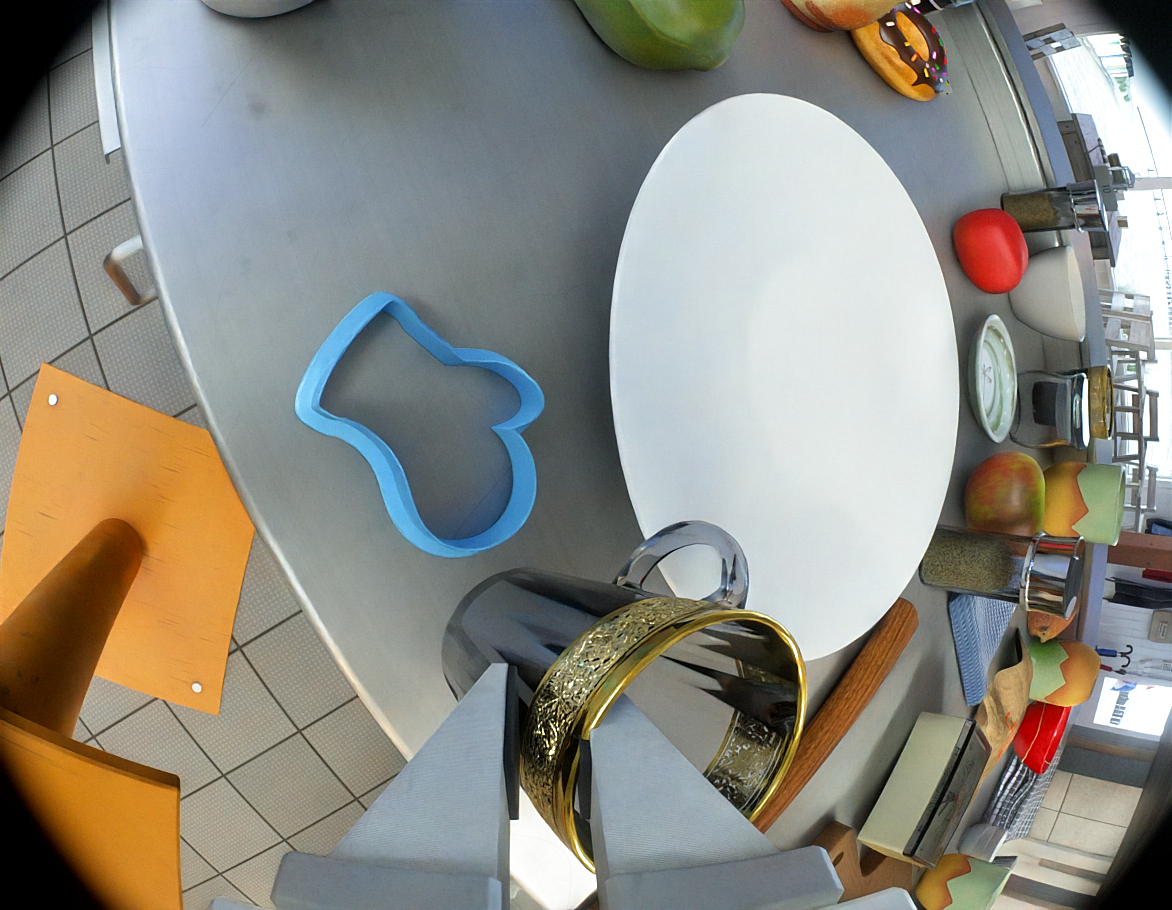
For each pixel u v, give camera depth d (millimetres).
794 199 262
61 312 687
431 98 173
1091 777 672
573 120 204
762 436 255
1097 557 620
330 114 156
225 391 148
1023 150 447
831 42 298
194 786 835
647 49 183
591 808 107
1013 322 471
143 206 126
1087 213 383
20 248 610
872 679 313
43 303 661
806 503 275
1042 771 565
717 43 182
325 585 168
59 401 693
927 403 334
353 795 1027
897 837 334
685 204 215
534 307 201
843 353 287
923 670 393
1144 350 2069
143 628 794
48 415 681
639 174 222
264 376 155
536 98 195
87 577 483
